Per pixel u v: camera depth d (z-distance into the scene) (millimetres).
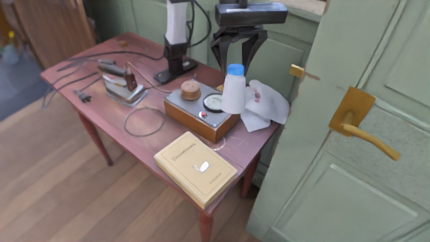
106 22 1406
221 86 839
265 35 428
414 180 436
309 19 647
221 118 666
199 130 696
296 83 839
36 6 1277
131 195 1358
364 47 370
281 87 881
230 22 361
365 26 350
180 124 746
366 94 411
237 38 460
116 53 1050
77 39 1181
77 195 1335
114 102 811
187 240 1193
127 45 1095
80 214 1255
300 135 585
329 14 377
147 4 1069
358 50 379
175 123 748
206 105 684
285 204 832
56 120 1764
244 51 506
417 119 378
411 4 296
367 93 410
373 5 324
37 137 1633
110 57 1025
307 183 700
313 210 744
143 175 1457
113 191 1370
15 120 1748
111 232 1199
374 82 405
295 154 638
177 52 832
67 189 1357
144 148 674
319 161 614
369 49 366
